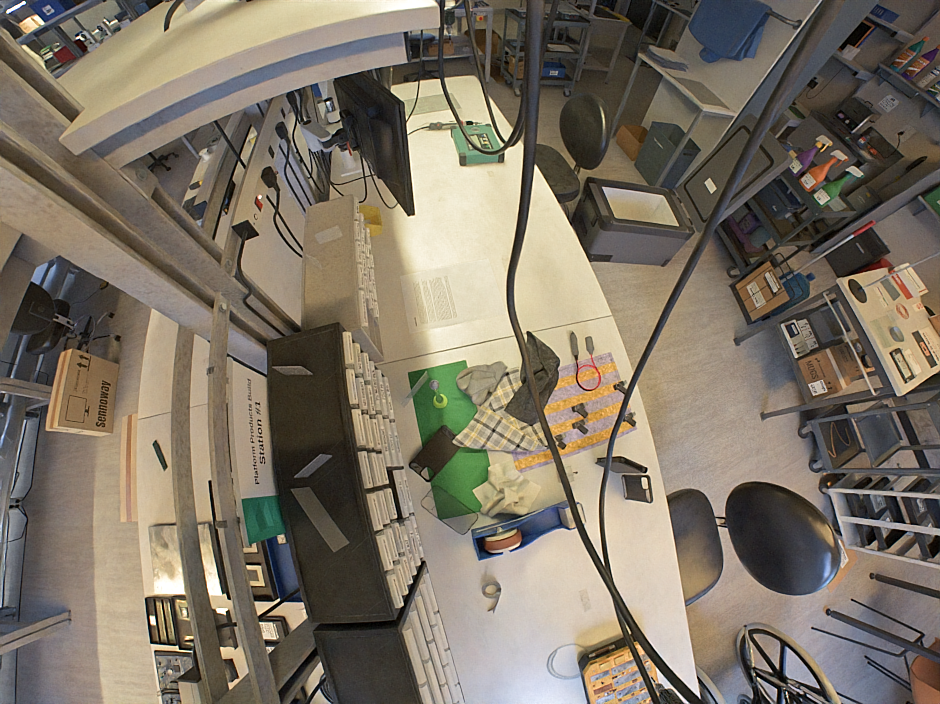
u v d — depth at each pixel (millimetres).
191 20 246
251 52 158
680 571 872
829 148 1614
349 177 1209
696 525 923
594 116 1128
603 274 1970
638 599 682
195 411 892
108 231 223
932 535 804
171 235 313
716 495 1477
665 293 1926
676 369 1750
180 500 302
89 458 1582
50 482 1500
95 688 1025
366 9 167
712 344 1798
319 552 416
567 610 689
